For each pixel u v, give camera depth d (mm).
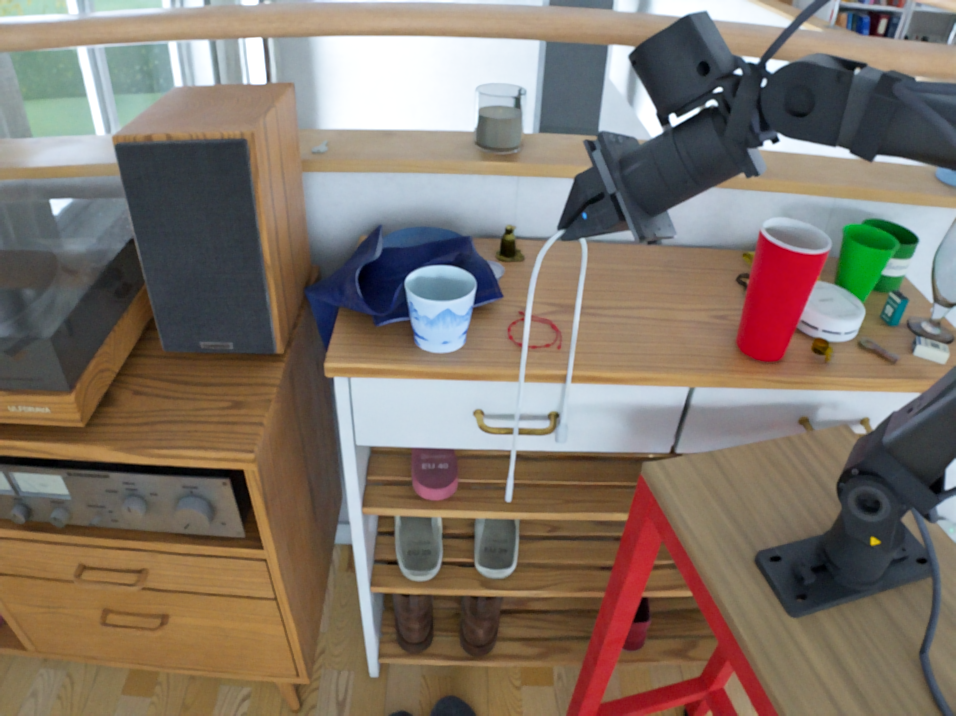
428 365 815
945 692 522
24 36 901
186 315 837
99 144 1083
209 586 913
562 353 839
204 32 905
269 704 1243
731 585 616
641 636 1260
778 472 734
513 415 871
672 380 817
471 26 900
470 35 913
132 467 809
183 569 891
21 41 904
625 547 815
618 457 1102
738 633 581
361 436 899
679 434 894
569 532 1224
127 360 876
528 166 1006
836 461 748
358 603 1436
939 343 850
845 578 599
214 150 707
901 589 606
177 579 907
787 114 464
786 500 701
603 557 1179
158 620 976
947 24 4519
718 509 692
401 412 872
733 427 878
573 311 915
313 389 1083
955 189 1029
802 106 464
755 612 592
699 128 518
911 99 383
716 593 614
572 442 898
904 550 624
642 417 870
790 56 905
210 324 845
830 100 439
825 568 622
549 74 4949
